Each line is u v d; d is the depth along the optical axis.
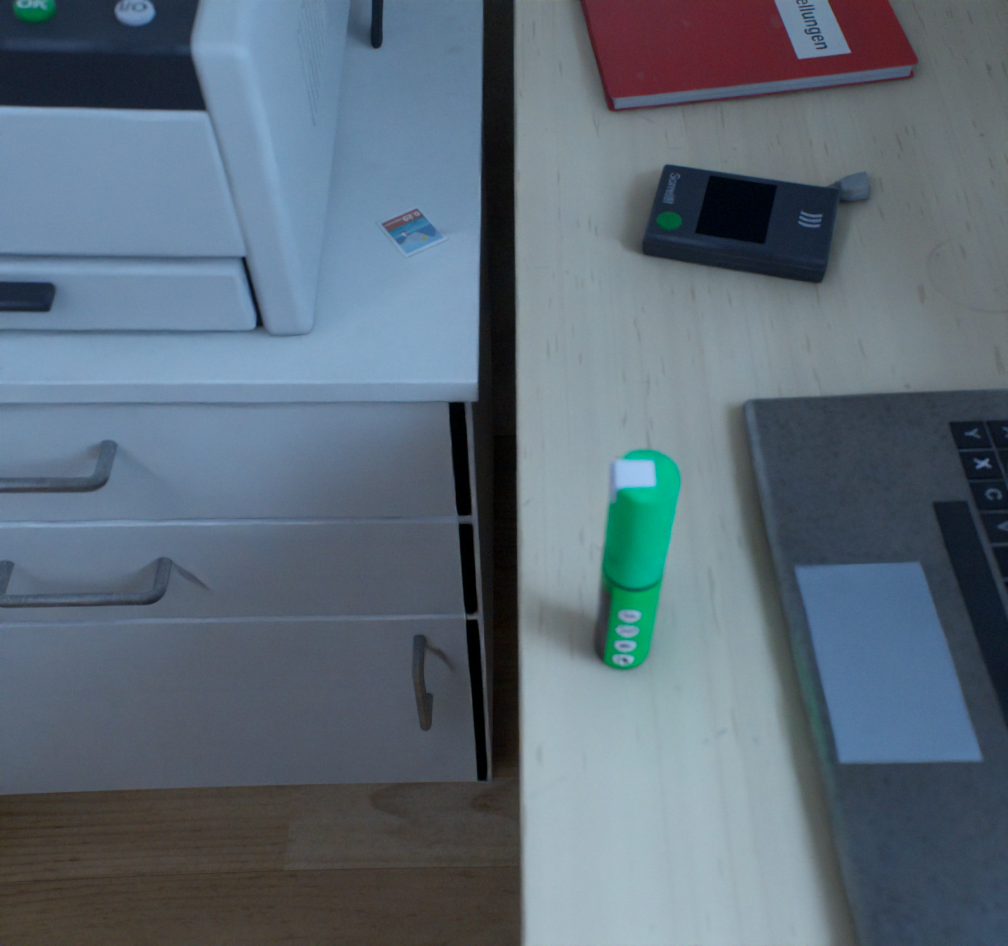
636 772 0.530
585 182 0.767
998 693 0.536
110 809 1.287
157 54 0.556
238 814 1.280
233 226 0.637
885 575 0.573
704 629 0.573
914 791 0.511
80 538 0.848
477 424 0.834
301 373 0.699
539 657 0.564
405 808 1.281
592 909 0.496
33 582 0.897
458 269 0.750
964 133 0.788
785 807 0.521
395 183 0.798
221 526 0.837
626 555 0.477
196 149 0.596
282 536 0.849
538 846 0.511
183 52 0.556
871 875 0.491
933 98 0.810
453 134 0.828
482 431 0.961
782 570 0.577
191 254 0.653
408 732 1.130
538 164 0.778
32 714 1.082
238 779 1.218
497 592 1.438
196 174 0.609
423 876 1.240
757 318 0.695
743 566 0.594
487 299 1.186
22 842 1.269
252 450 0.765
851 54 0.820
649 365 0.674
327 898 1.228
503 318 1.327
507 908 1.220
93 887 1.240
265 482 0.794
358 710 1.089
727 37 0.835
